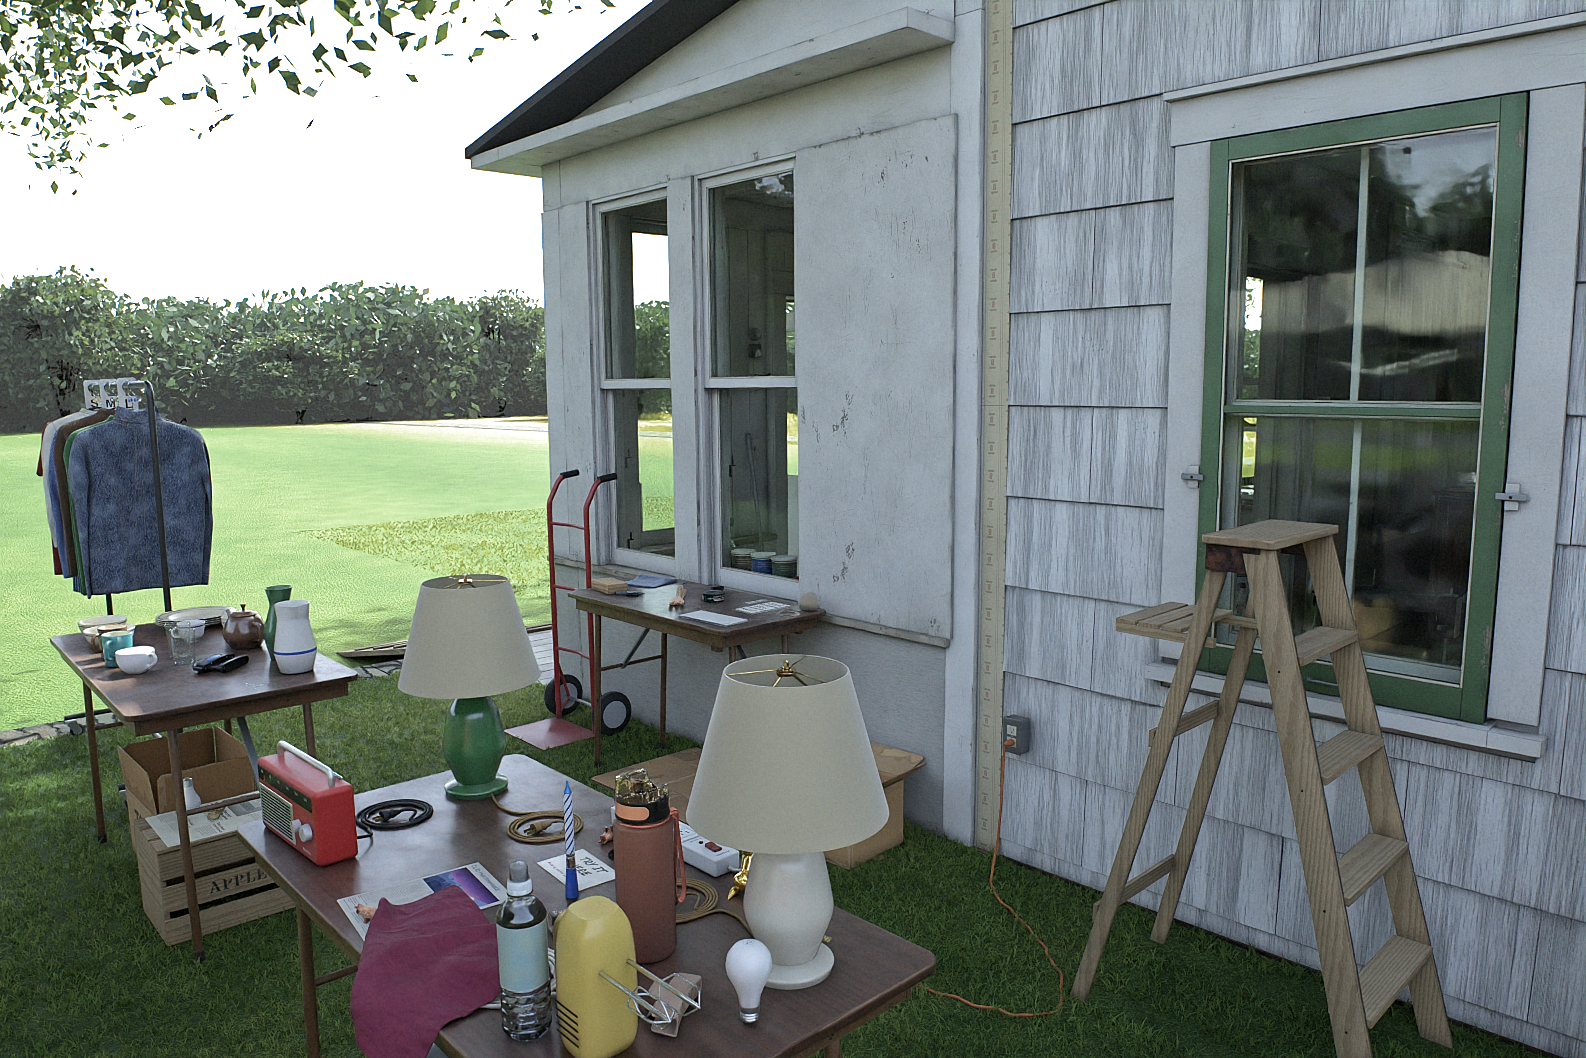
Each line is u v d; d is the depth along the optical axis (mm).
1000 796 3362
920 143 3447
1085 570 3206
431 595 2051
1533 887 2404
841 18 3649
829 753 1367
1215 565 2361
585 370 5004
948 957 2908
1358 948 2712
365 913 1616
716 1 3992
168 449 4129
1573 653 2307
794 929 1432
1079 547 3217
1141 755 3129
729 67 3763
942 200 3406
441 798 2130
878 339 3663
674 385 4518
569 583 5329
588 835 1953
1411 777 2589
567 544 5306
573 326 5043
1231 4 2719
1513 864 2432
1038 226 3213
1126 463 3074
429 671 2028
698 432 4460
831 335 3823
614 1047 1287
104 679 3005
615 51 4287
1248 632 2642
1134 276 2996
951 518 3509
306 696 3004
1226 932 2985
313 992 2021
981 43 3259
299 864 1828
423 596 2066
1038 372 3259
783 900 1431
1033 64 3163
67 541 4199
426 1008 1392
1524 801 2410
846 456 3828
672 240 4434
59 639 3495
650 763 4420
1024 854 3480
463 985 1428
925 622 3633
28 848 3536
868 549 3794
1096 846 3269
